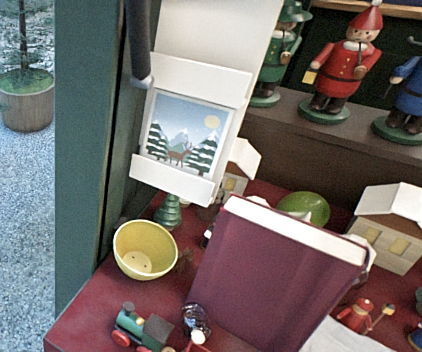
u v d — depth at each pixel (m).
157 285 0.675
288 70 1.941
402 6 1.576
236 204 0.508
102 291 0.675
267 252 0.487
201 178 0.572
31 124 2.607
